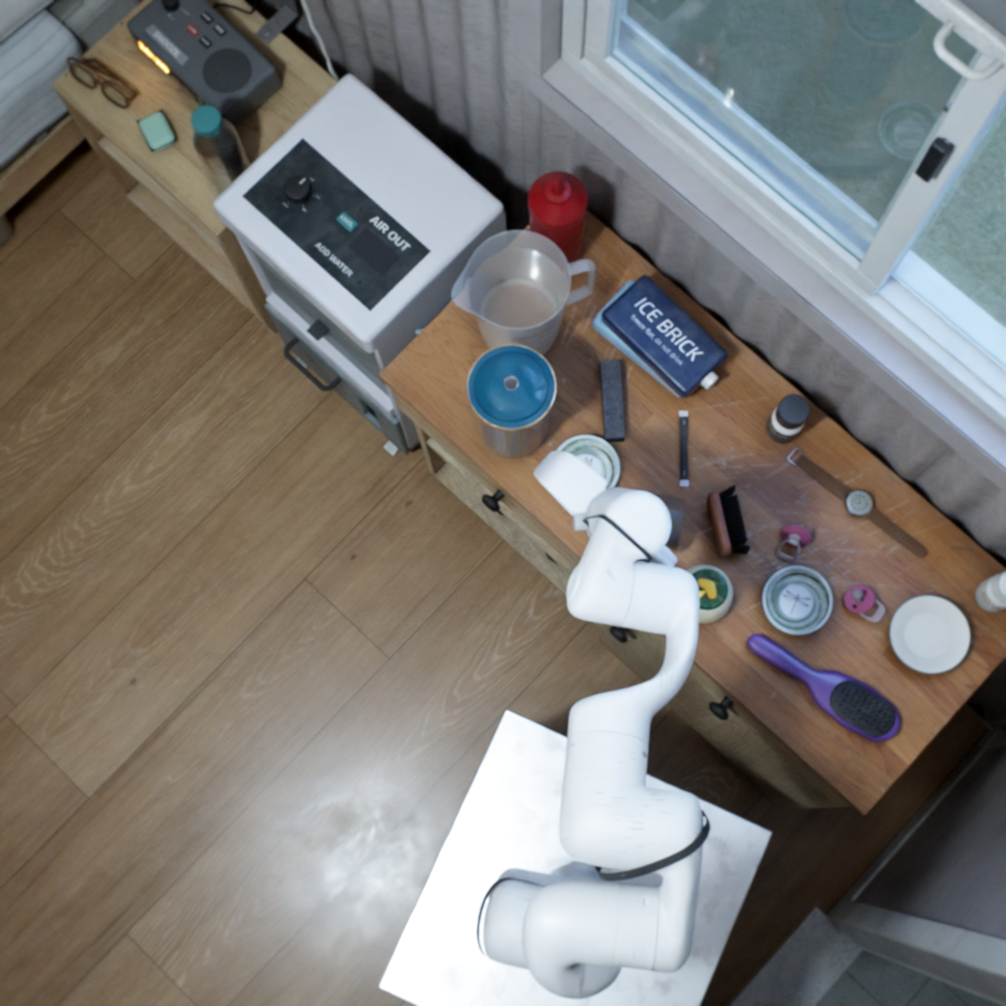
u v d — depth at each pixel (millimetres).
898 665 2063
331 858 2782
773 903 2754
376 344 2232
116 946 2756
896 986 2719
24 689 2855
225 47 2437
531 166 2316
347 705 2840
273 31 2514
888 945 2354
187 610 2882
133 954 2753
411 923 2109
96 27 2600
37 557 2908
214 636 2871
